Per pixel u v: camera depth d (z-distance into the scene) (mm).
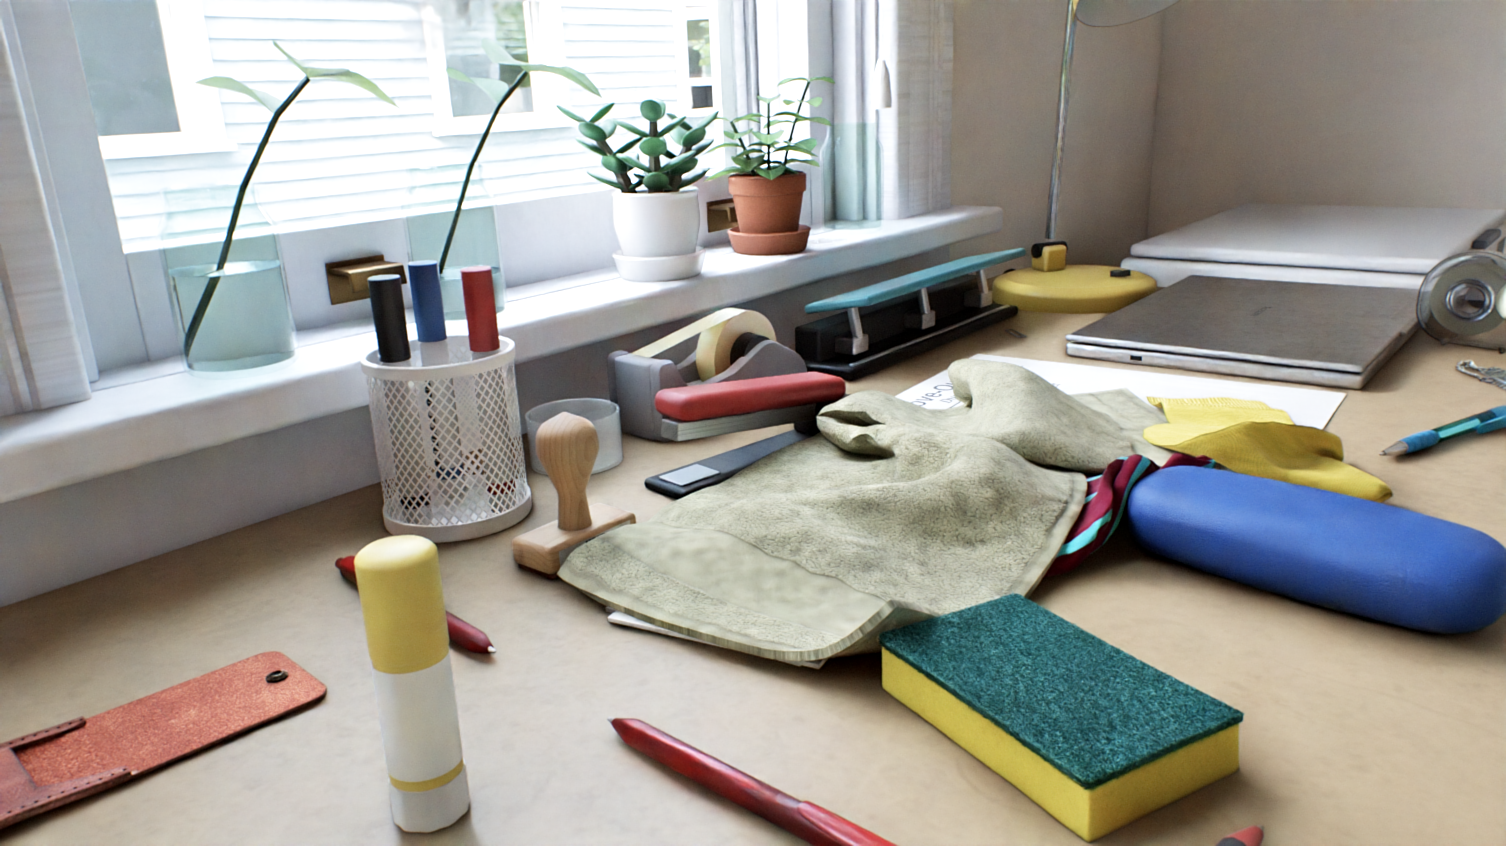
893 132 1125
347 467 705
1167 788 367
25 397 560
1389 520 484
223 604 545
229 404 587
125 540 609
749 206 952
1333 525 486
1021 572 520
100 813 391
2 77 531
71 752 424
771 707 435
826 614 489
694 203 856
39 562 578
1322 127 1568
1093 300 1089
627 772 398
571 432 552
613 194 854
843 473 629
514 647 490
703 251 872
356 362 643
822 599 500
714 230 1031
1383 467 659
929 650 425
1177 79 1671
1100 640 428
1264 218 1443
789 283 945
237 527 656
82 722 439
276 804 390
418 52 788
